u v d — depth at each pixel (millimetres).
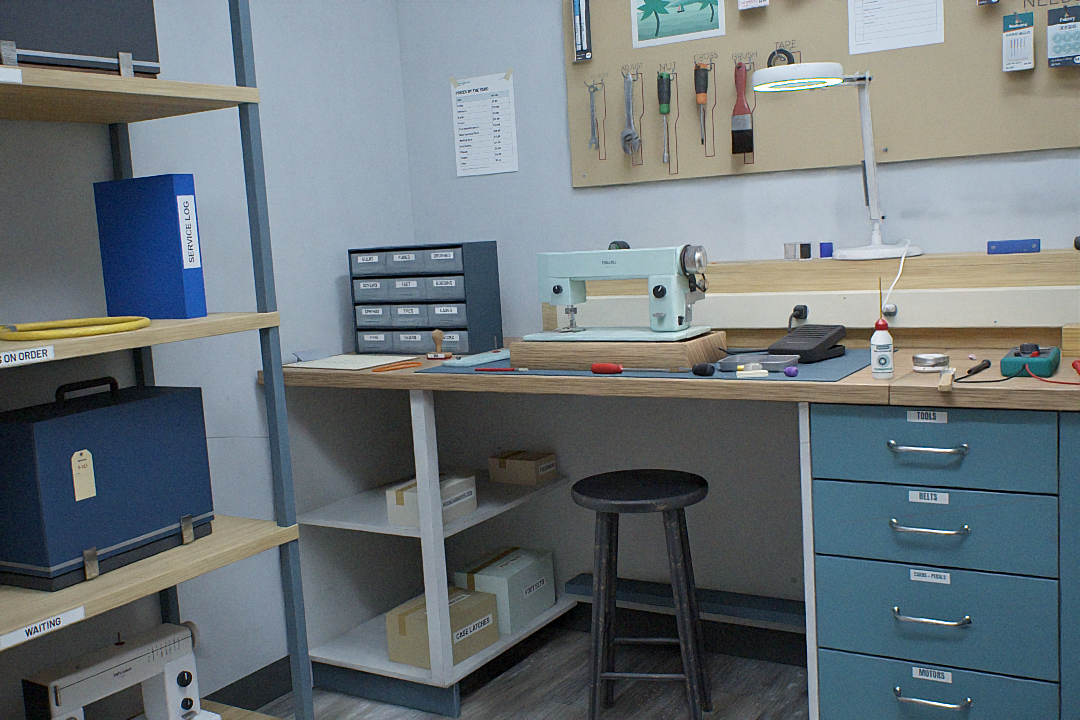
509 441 3361
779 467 2920
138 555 2213
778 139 2807
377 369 2728
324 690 3030
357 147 3244
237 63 2294
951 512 2045
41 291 2395
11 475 2048
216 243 2802
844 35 2687
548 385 2430
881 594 2135
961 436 2017
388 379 2665
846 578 2168
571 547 3297
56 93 1987
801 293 2602
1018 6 2481
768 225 2868
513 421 3343
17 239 2346
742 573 3018
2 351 1840
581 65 3068
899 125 2649
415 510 2796
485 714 2818
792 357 2336
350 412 3173
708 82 2883
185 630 2378
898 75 2635
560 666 3091
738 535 3009
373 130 3302
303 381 2812
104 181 2524
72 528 2074
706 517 3051
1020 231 2557
